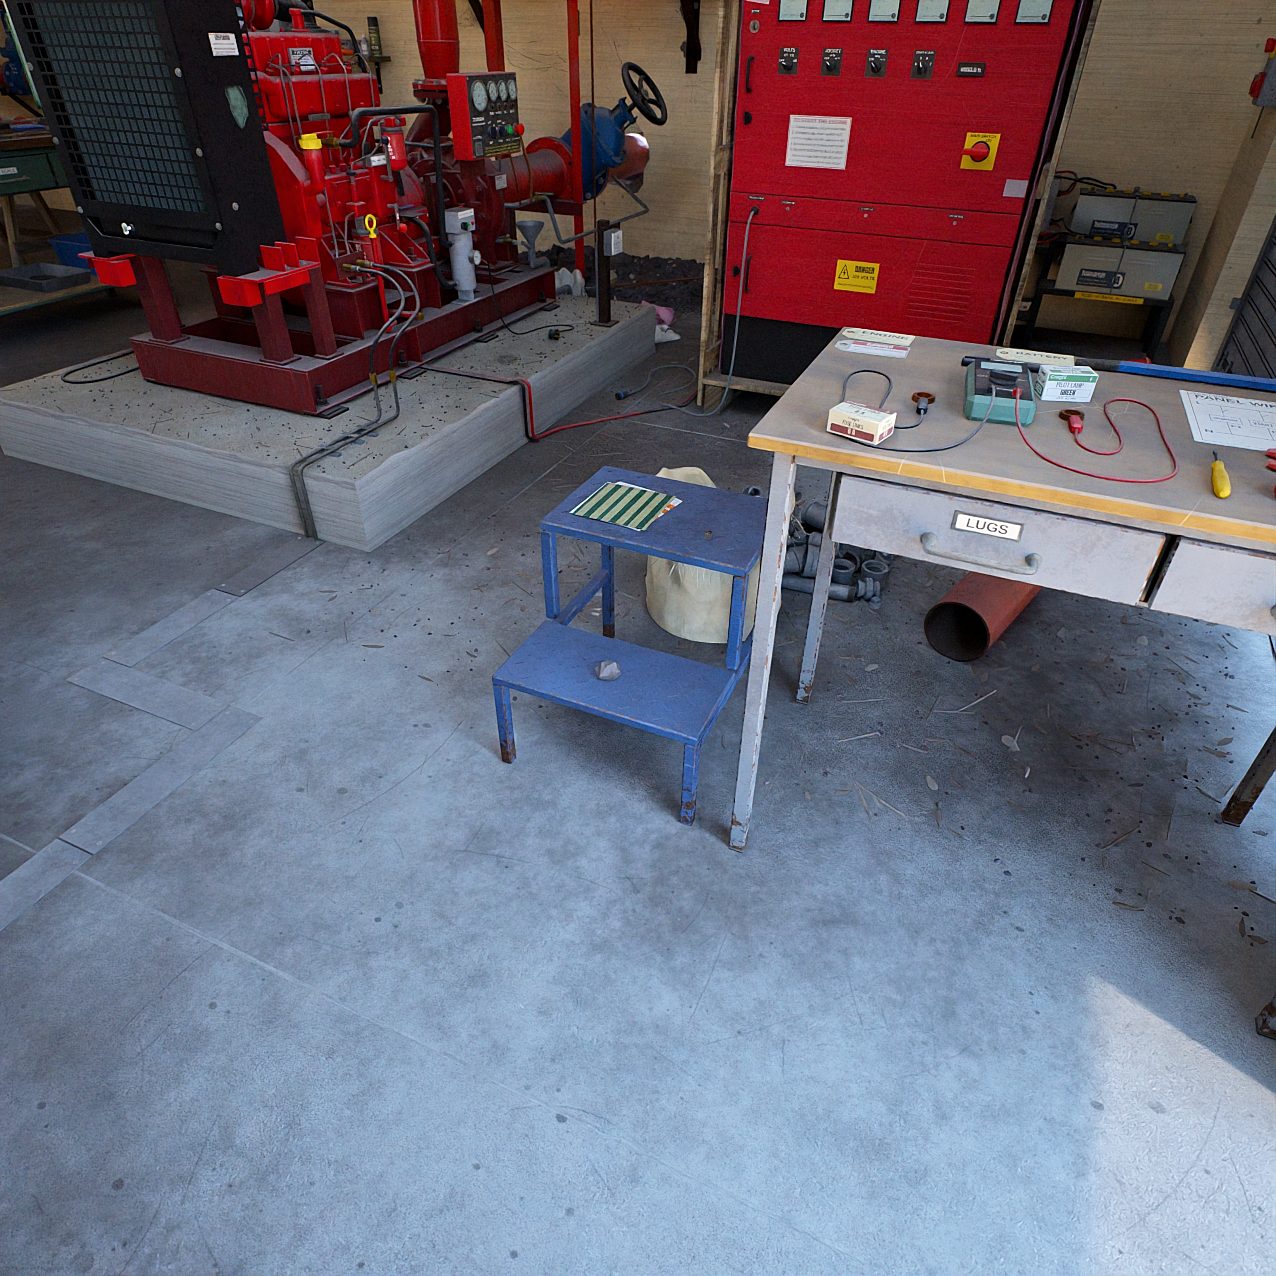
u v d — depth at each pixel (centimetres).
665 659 169.5
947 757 181.5
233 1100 121.3
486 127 300.9
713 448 316.2
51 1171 113.4
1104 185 413.0
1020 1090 124.0
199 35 216.6
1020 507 102.8
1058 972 139.8
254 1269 104.8
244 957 140.3
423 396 294.0
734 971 139.1
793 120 281.1
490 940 143.3
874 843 161.7
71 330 427.7
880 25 257.8
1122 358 414.1
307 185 258.9
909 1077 125.3
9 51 604.3
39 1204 110.2
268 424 271.2
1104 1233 109.2
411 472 258.9
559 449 313.5
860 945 143.5
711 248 311.2
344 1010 132.6
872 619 224.3
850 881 154.4
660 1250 107.0
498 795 170.6
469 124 292.3
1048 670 207.2
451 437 274.0
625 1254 106.6
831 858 158.6
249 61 253.9
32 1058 125.8
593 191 429.3
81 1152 115.4
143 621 218.8
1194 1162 116.3
